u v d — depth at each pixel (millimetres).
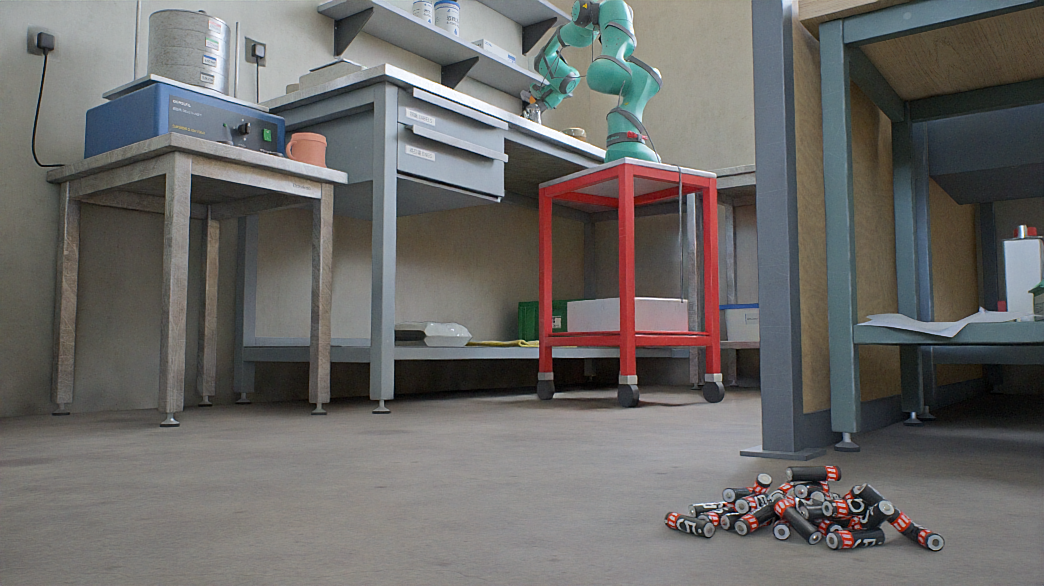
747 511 687
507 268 3534
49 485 926
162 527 704
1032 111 1735
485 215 3426
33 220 1974
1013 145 1752
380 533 680
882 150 1798
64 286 1966
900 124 1711
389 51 3004
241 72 2477
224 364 2381
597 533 680
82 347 2054
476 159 2340
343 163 2204
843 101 1271
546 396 2541
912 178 1699
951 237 2561
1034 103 1586
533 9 3533
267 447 1294
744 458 1159
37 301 1973
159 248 2234
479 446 1307
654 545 638
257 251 2419
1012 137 1754
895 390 1788
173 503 815
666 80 3914
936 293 2283
